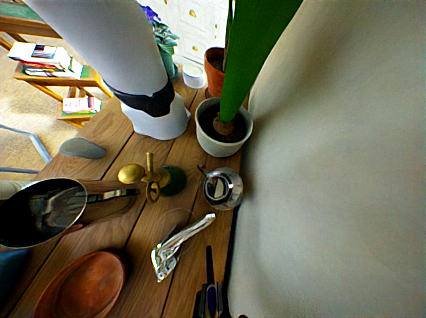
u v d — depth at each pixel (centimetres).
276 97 23.6
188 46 131.8
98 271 17.7
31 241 11.6
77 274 17.0
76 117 76.3
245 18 5.1
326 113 11.1
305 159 12.1
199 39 122.9
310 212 10.1
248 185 26.2
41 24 53.2
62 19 8.8
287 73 21.5
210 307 10.8
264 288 13.1
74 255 18.0
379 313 5.4
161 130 25.7
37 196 13.5
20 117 83.6
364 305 5.9
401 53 7.0
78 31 9.6
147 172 13.4
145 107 18.6
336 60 11.5
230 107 14.7
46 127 85.5
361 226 6.8
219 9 99.6
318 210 9.4
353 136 8.4
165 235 21.9
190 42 127.6
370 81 8.2
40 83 64.9
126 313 17.2
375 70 8.1
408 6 7.3
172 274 20.1
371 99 7.9
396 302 5.1
